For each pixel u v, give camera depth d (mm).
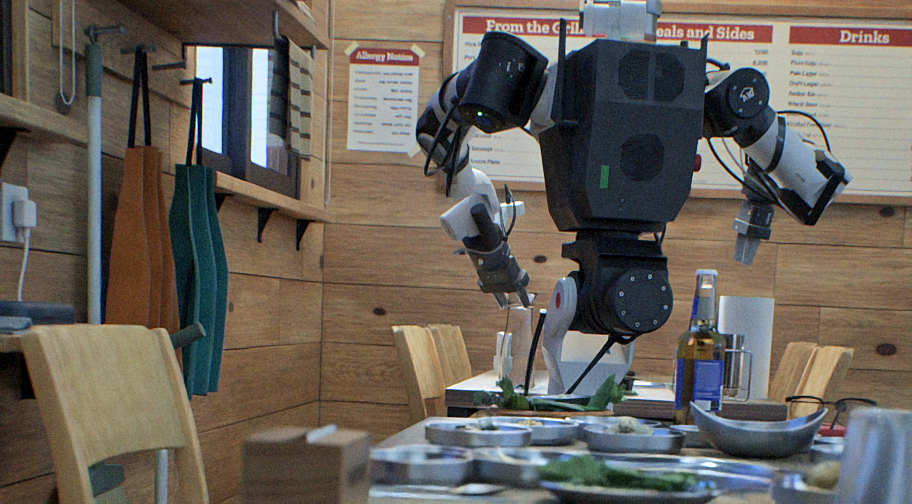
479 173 2831
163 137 2681
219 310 2804
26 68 2067
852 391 4070
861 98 3940
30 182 2103
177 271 2655
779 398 3890
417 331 3367
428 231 4111
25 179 2085
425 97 4058
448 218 2857
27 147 2087
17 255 2071
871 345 4047
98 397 1832
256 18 2485
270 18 2479
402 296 4145
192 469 2043
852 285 4027
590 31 2459
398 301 4148
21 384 2110
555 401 2046
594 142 2295
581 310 2445
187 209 2650
